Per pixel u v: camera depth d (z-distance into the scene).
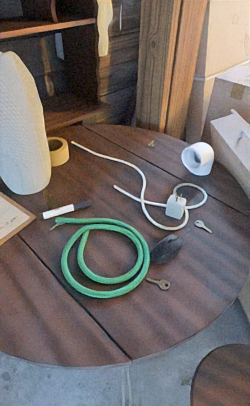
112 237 0.646
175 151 0.934
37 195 0.757
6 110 0.584
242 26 1.516
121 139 0.989
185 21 0.906
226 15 1.376
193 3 0.890
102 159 0.891
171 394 1.010
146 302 0.525
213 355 0.692
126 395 1.008
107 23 1.346
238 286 0.551
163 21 0.895
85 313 0.509
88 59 1.060
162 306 0.519
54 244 0.630
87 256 0.605
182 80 1.061
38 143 0.672
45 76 1.258
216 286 0.551
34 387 1.025
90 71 1.085
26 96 0.590
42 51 1.189
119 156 0.904
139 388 1.024
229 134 0.838
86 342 0.471
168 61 0.961
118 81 1.595
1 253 0.611
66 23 0.877
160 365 1.083
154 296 0.535
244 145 0.782
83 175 0.826
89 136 1.003
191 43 0.987
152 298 0.531
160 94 1.045
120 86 1.627
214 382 0.647
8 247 0.623
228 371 0.664
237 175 0.802
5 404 0.984
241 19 1.484
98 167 0.857
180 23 0.897
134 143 0.969
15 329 0.488
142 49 1.007
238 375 0.658
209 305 0.521
